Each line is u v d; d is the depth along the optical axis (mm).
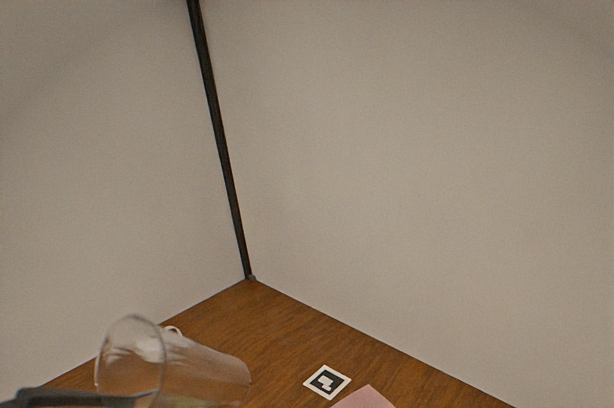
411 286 805
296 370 896
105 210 765
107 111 686
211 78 788
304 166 786
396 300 858
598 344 630
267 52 679
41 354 804
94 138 690
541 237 582
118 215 790
